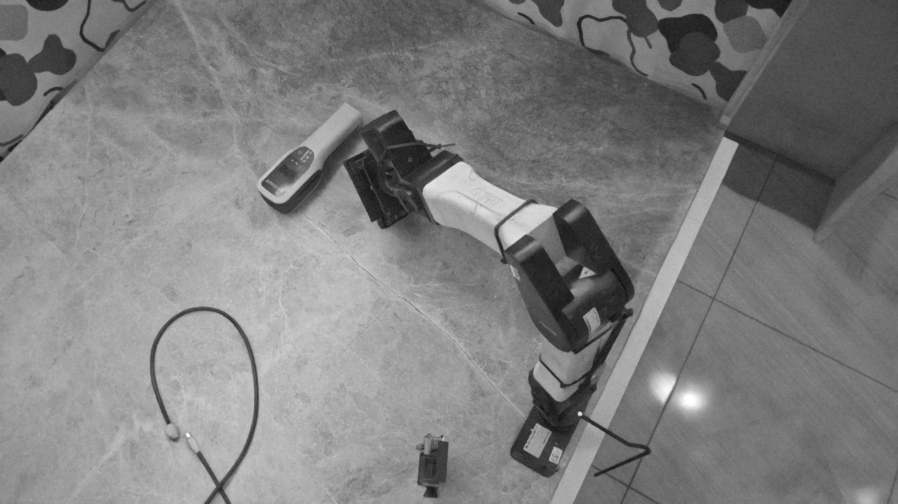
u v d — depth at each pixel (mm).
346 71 1250
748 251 1961
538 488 951
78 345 1038
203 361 1028
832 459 1722
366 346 1036
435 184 761
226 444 977
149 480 957
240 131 1197
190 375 1019
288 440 979
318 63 1258
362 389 1009
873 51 1634
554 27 1264
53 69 1197
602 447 1738
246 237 1112
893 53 1611
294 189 1087
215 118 1209
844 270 1935
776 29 990
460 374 1018
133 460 968
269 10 1312
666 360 1831
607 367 1021
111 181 1157
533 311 661
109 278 1084
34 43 1138
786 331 1862
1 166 1171
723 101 1197
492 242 702
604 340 1038
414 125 1201
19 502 945
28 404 1002
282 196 1079
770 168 2076
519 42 1276
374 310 1060
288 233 1115
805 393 1792
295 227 1120
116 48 1276
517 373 1018
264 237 1112
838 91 1784
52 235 1116
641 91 1229
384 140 817
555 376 810
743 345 1847
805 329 1864
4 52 1098
